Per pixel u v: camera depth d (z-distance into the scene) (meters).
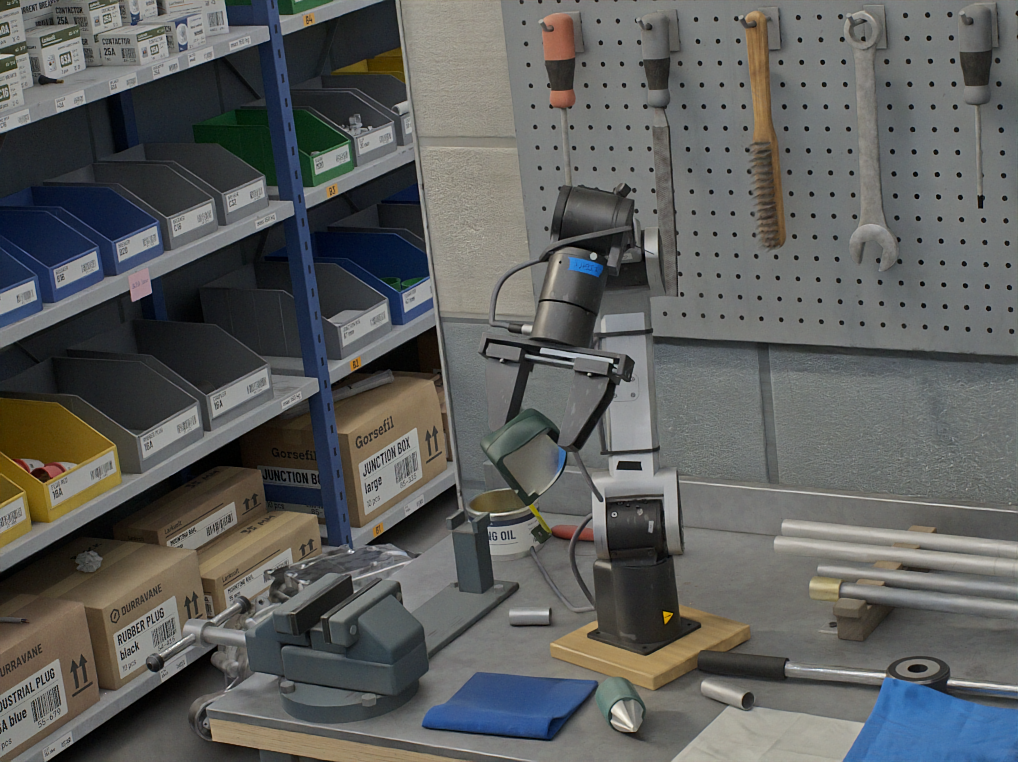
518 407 2.265
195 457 4.648
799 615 2.623
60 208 4.456
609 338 2.553
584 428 2.235
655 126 2.714
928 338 2.673
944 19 2.549
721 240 2.768
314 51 5.691
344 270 5.271
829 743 2.322
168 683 4.817
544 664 2.576
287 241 4.921
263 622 2.558
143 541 4.829
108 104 5.057
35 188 4.663
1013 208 2.575
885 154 2.631
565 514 2.999
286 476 5.248
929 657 2.419
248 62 5.471
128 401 4.756
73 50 4.476
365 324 5.164
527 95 2.841
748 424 2.847
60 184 4.677
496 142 2.905
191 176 4.736
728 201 2.748
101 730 4.640
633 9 2.734
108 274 4.450
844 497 2.786
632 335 2.550
